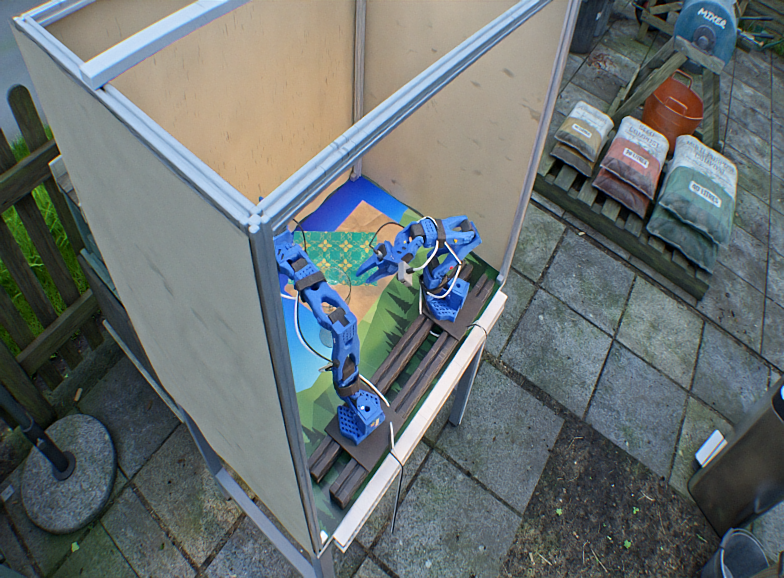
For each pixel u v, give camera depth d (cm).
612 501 185.6
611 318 238.6
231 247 40.8
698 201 234.8
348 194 158.7
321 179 43.3
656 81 289.9
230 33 96.4
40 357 168.1
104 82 49.0
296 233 146.9
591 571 169.4
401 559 168.1
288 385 55.1
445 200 145.8
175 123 94.7
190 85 93.7
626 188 264.7
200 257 47.1
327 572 116.1
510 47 107.2
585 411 208.4
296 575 161.4
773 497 149.9
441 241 112.2
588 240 269.2
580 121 279.2
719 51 261.3
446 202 146.0
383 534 172.8
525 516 180.6
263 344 47.8
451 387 126.7
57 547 153.4
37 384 188.1
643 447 199.5
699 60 265.1
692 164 249.4
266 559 163.2
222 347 58.0
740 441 159.0
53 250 161.4
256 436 70.3
